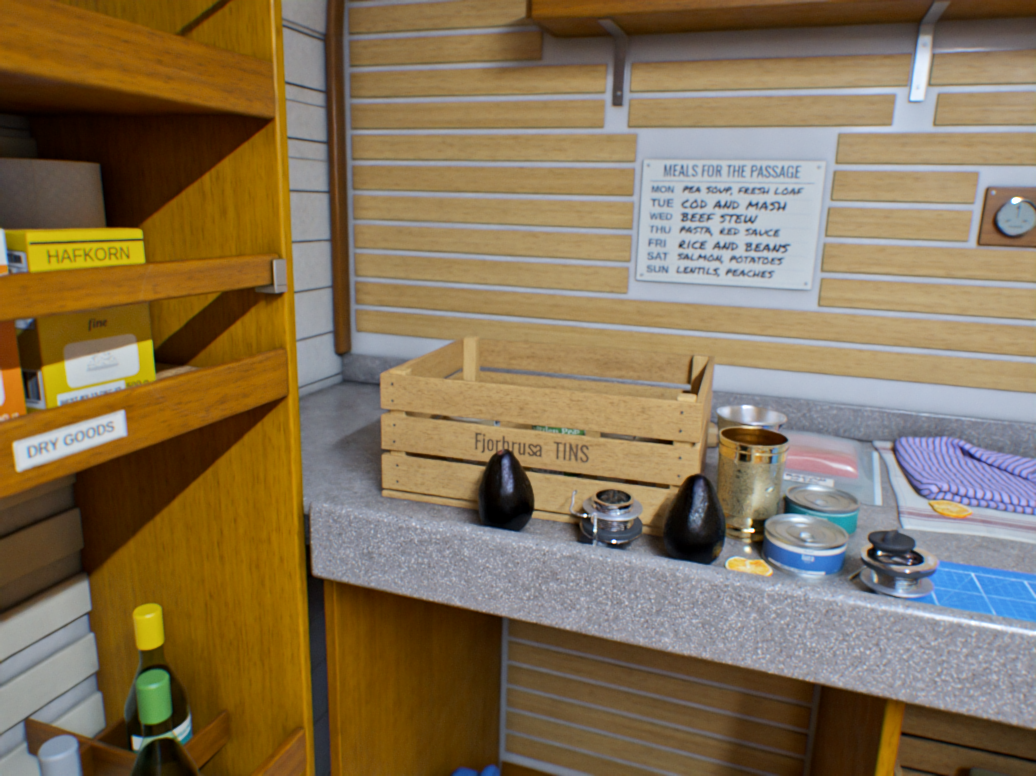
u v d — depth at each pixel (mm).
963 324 1225
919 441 1231
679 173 1319
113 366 728
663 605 778
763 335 1333
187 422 723
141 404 669
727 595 753
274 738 1000
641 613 789
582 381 1196
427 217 1497
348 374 1625
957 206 1196
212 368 750
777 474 877
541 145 1391
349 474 1080
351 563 901
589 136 1359
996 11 1088
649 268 1372
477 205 1457
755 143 1274
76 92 671
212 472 937
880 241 1243
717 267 1332
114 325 723
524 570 824
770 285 1309
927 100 1179
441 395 946
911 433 1277
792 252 1286
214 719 997
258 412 893
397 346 1587
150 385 678
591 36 1321
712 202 1312
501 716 1701
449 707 1396
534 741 1682
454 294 1513
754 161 1275
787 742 1482
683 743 1558
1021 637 670
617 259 1390
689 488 815
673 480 885
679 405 864
